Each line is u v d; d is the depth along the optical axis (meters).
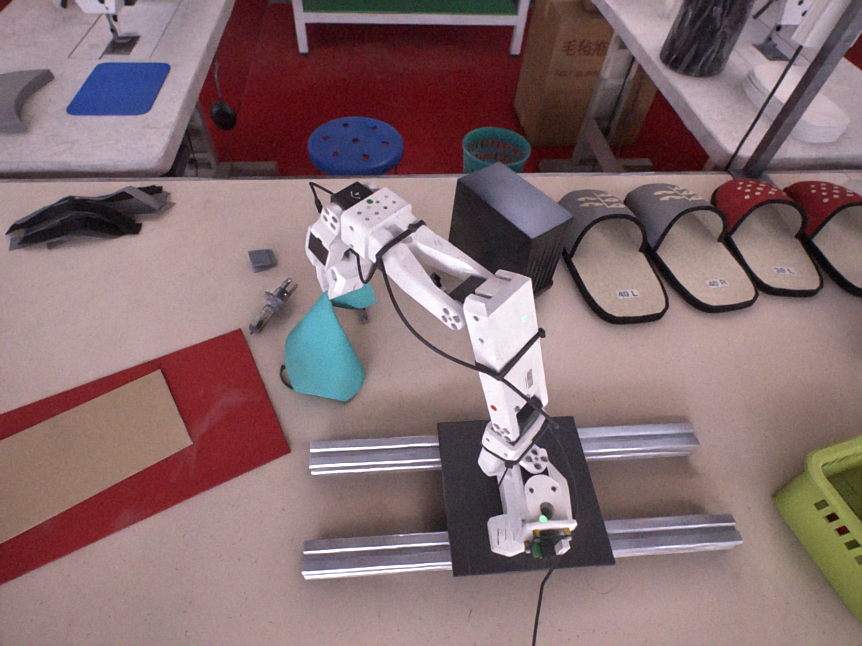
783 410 0.630
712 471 0.575
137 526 0.509
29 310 0.673
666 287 0.754
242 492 0.535
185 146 1.063
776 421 0.619
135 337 0.653
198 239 0.772
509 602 0.482
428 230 0.403
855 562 0.470
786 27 1.435
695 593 0.494
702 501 0.552
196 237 0.775
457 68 2.809
